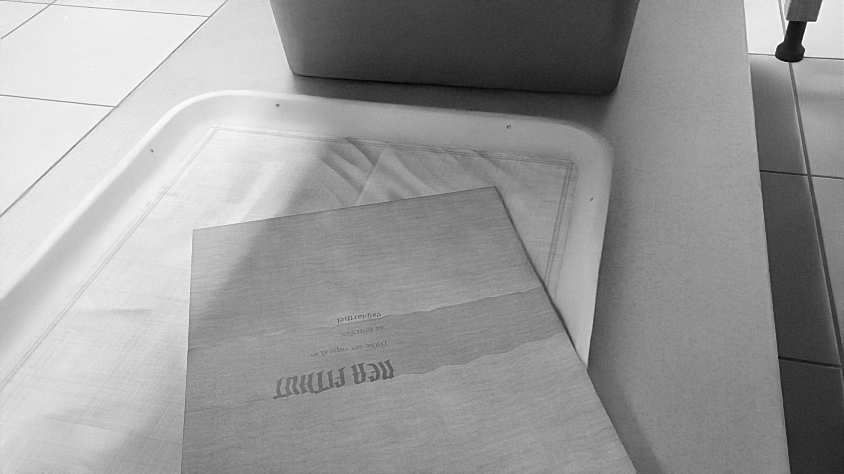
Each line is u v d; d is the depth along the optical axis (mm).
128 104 739
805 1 1108
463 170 606
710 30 800
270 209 579
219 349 470
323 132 657
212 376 455
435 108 645
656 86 721
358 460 407
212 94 678
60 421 441
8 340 487
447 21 687
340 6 699
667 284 526
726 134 657
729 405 450
